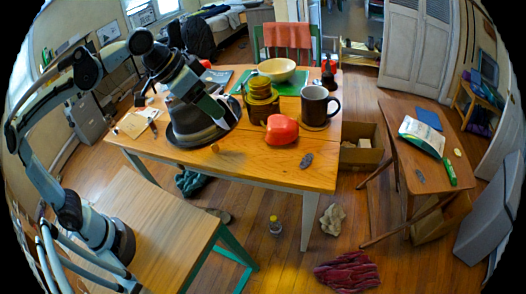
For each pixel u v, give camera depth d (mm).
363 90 1992
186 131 586
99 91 2413
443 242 791
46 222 119
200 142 607
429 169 503
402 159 553
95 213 353
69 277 768
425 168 510
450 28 1055
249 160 535
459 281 509
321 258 965
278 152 541
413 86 1799
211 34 2756
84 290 737
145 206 530
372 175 1100
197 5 4129
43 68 1154
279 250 1037
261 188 1342
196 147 597
